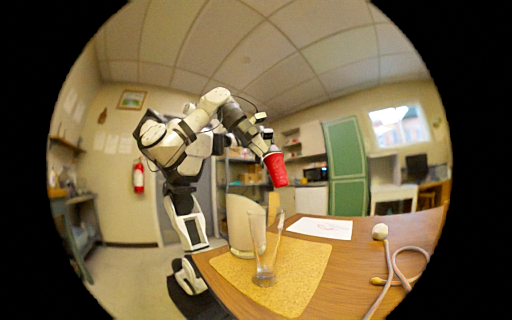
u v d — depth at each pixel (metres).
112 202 0.815
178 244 1.368
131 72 0.798
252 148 0.433
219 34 0.754
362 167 1.162
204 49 0.934
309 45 0.836
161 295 0.393
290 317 0.076
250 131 0.343
